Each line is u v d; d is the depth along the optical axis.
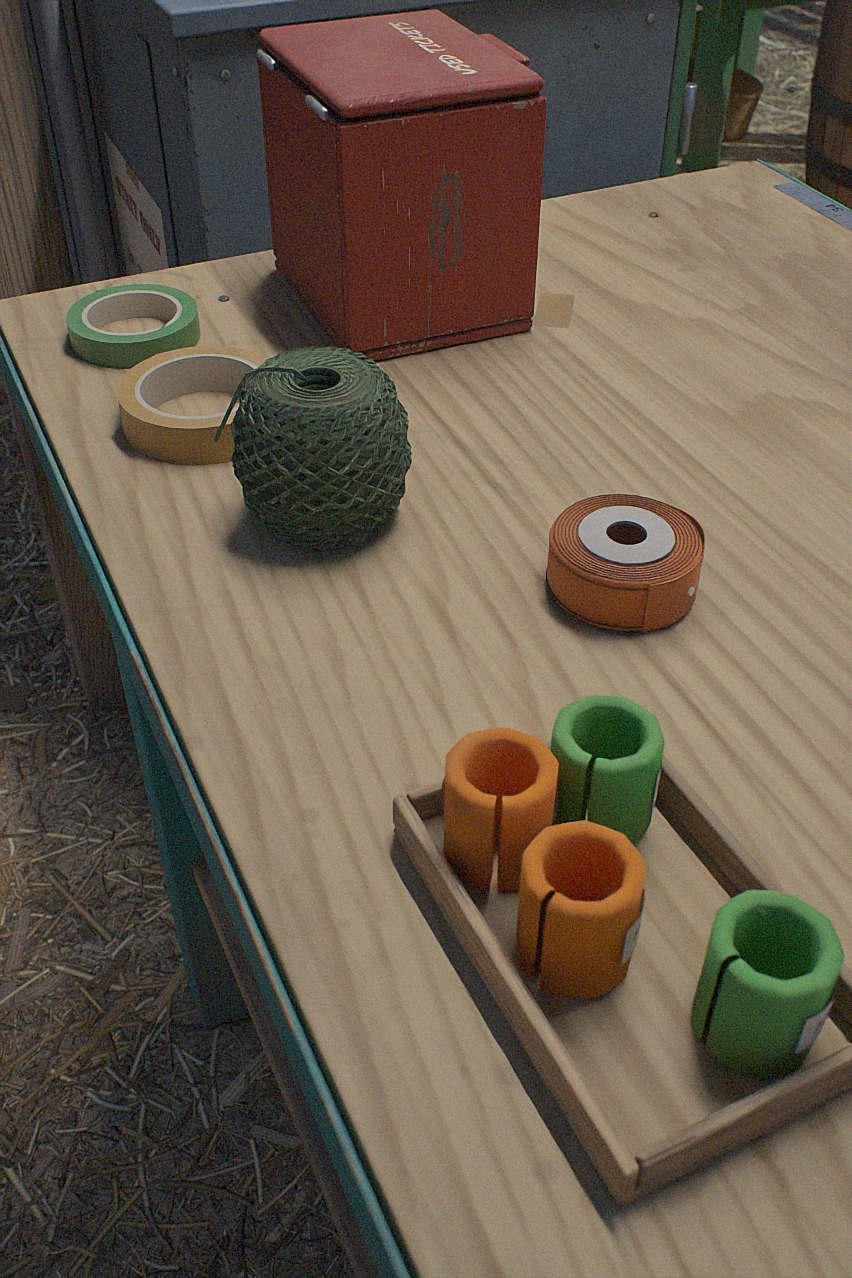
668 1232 0.381
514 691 0.563
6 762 1.620
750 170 1.048
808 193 1.008
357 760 0.531
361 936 0.463
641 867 0.419
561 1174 0.395
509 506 0.674
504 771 0.477
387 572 0.629
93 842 1.520
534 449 0.717
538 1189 0.391
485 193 0.750
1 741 1.649
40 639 1.805
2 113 1.197
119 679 1.679
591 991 0.433
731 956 0.401
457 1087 0.417
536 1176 0.394
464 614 0.604
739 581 0.625
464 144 0.725
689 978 0.444
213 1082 1.281
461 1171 0.395
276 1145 1.230
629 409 0.751
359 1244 0.893
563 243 0.934
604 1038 0.426
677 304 0.858
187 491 0.683
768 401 0.759
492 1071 0.422
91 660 1.640
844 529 0.659
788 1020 0.390
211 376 0.759
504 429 0.733
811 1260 0.375
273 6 0.892
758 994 0.385
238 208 0.983
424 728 0.545
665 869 0.481
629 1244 0.378
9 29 1.156
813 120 2.786
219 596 0.614
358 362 0.623
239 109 0.937
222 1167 1.213
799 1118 0.409
